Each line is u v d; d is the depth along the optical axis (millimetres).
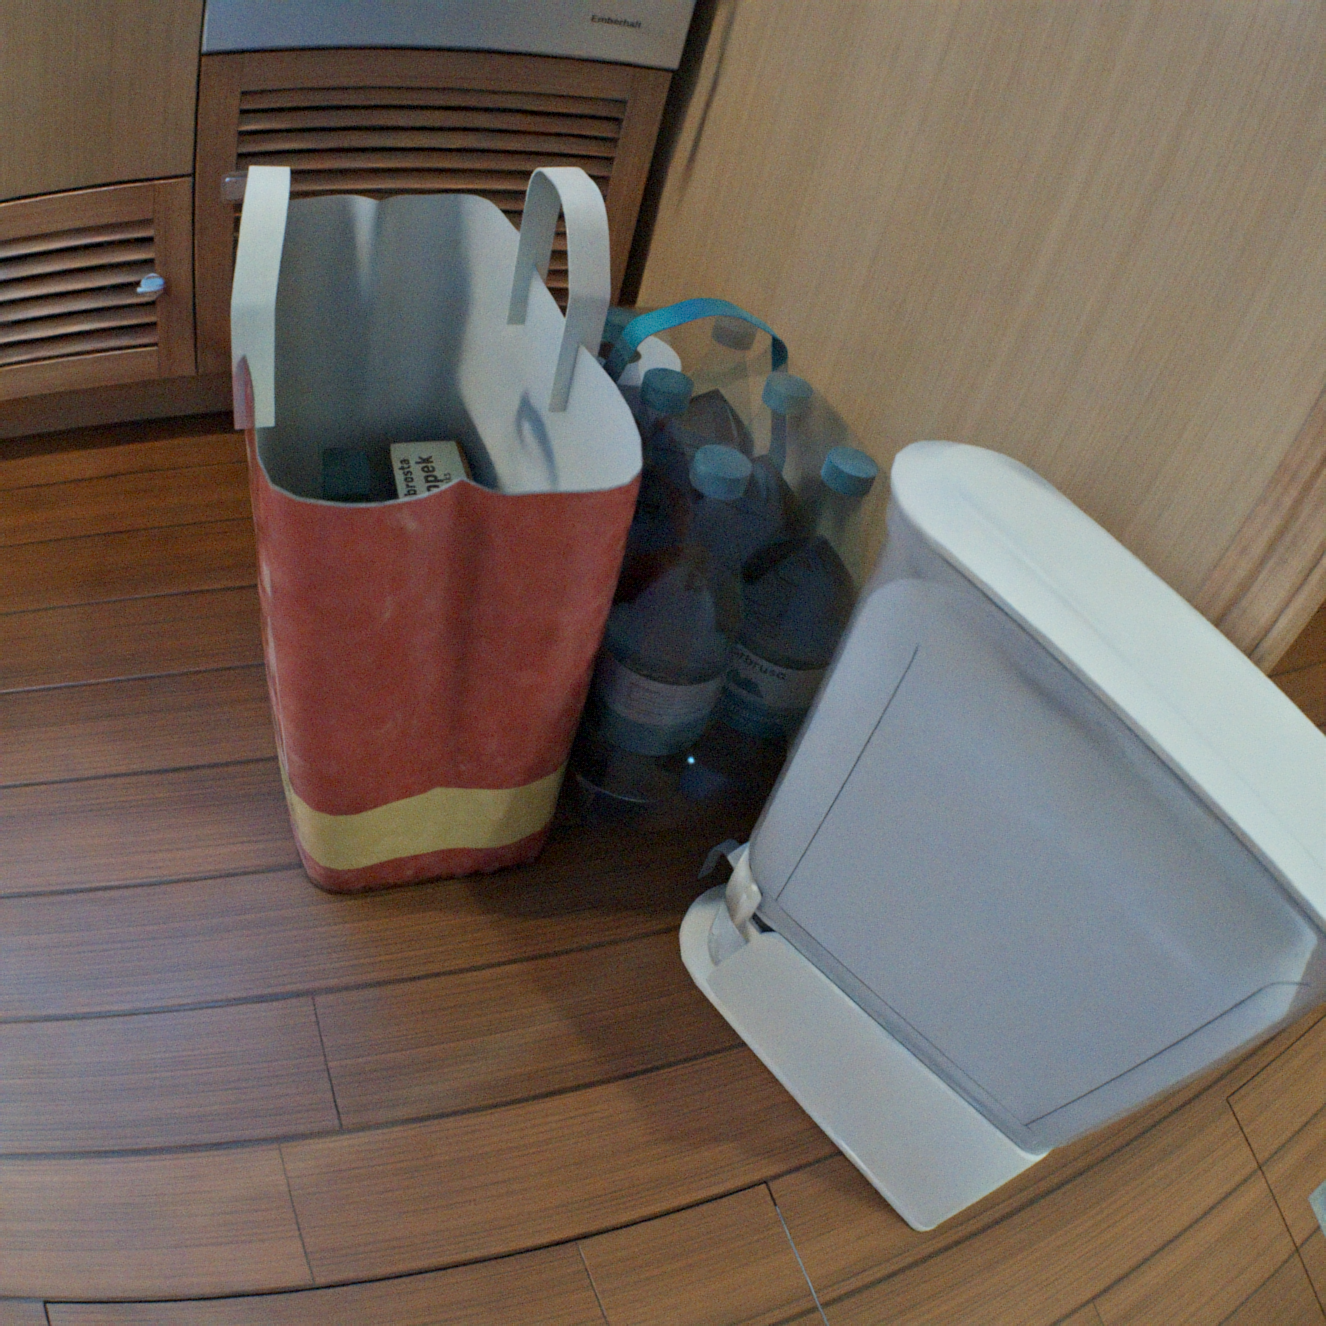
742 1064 591
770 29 670
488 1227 478
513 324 632
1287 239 312
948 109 505
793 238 700
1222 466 378
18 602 720
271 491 382
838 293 657
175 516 842
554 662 502
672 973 631
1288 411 336
